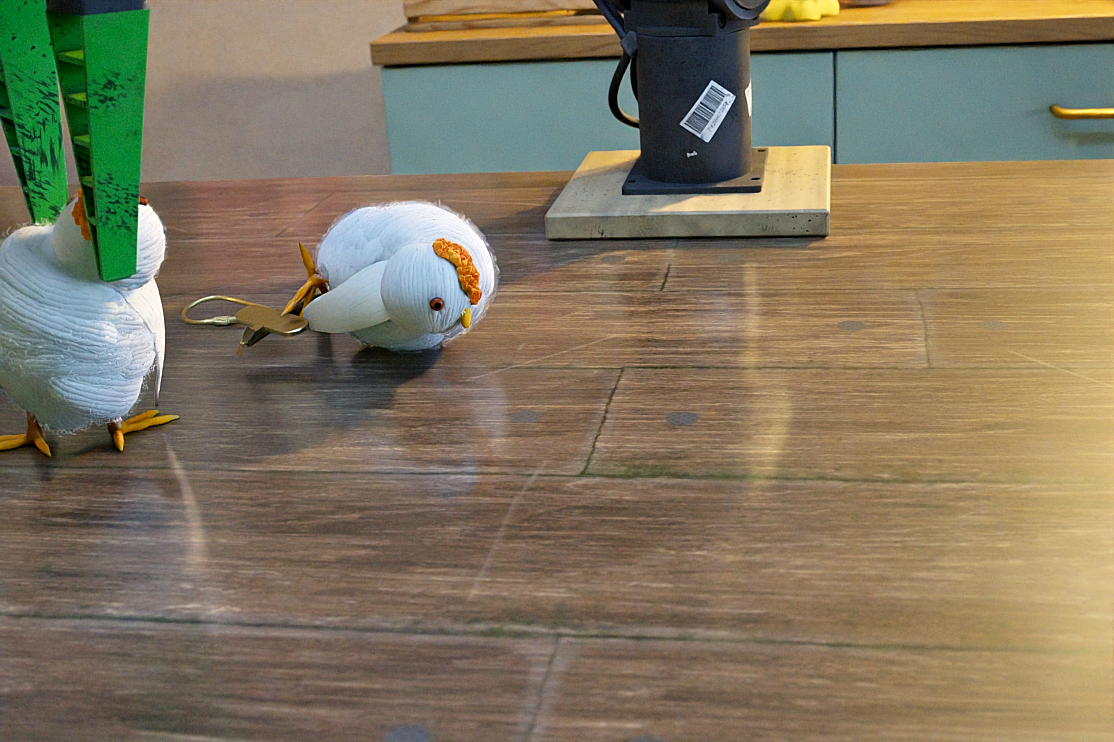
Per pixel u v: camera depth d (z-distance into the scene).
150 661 0.404
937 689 0.366
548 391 0.576
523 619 0.413
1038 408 0.528
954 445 0.503
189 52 2.095
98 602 0.438
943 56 1.477
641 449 0.517
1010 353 0.581
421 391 0.585
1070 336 0.594
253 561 0.457
